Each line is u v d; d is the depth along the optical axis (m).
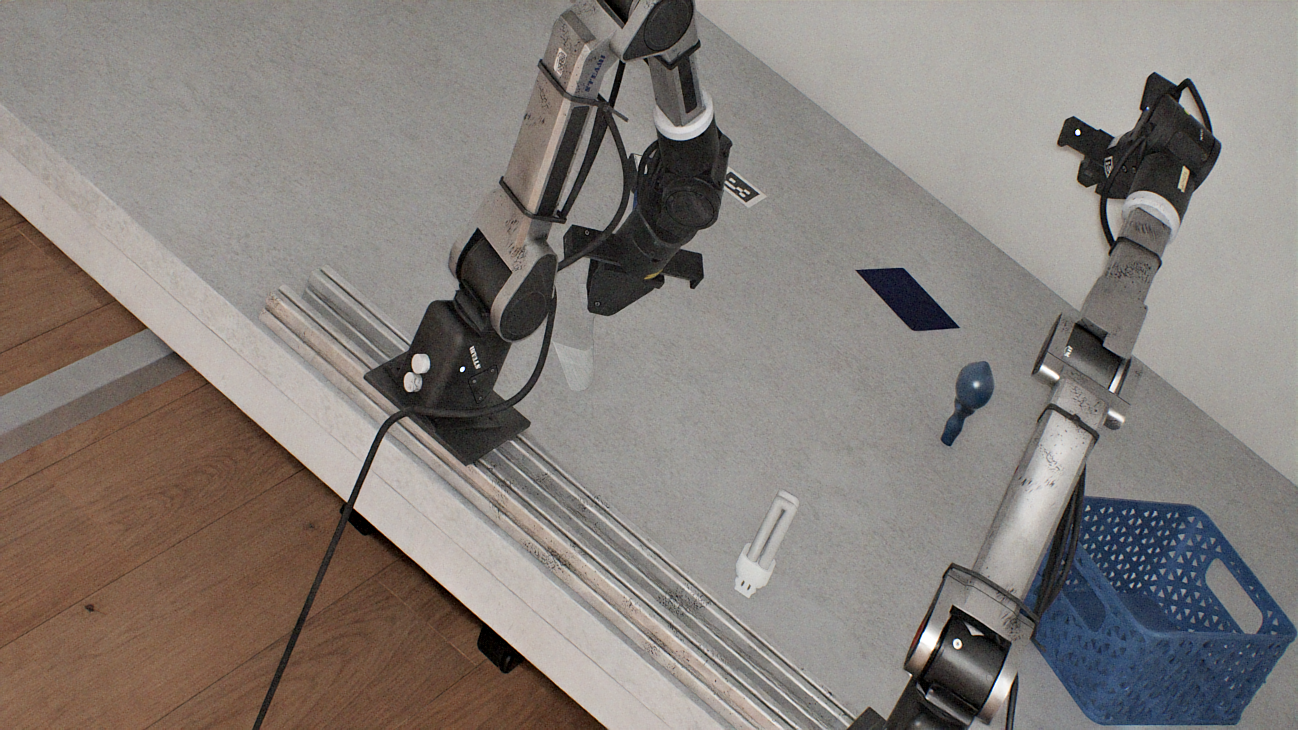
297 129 3.208
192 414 4.188
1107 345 2.744
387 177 3.222
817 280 3.545
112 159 2.969
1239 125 3.793
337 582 4.046
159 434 4.110
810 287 3.521
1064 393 2.695
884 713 2.867
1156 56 3.824
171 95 3.130
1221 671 3.113
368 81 3.379
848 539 3.097
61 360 4.131
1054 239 3.940
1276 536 3.621
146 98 3.099
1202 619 3.259
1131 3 3.824
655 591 2.822
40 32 3.098
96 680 3.634
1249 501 3.662
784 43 4.056
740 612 2.883
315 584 2.823
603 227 3.380
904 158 4.012
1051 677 3.078
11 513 3.807
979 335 3.649
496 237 2.770
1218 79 3.792
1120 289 2.775
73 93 3.033
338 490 2.865
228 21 3.327
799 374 3.333
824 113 3.956
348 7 3.504
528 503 2.793
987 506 3.307
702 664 2.723
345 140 3.242
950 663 2.636
